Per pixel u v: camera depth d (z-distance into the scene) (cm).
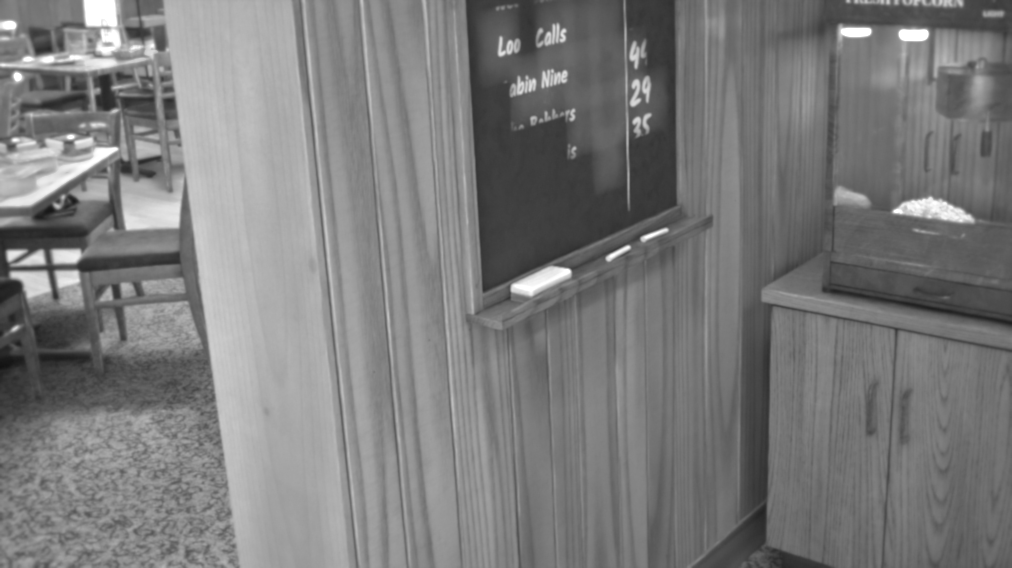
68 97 814.9
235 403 210.2
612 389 258.3
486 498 229.6
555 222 230.4
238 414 210.6
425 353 209.2
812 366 290.2
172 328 513.4
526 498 239.9
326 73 181.3
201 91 192.2
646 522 279.1
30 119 532.2
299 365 196.0
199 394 445.8
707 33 265.2
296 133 180.9
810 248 324.7
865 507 291.7
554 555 251.2
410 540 214.1
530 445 238.0
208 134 194.1
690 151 267.5
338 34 181.9
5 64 766.3
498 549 235.3
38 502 372.4
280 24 176.5
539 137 222.3
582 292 243.5
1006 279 259.6
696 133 268.3
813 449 296.4
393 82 192.6
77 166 469.9
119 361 480.6
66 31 961.5
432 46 198.2
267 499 212.3
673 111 256.9
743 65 280.0
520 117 217.0
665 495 284.0
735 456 309.6
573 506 253.7
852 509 294.2
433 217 205.2
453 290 212.3
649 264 261.7
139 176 785.6
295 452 203.3
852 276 281.3
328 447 197.2
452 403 217.3
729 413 303.0
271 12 177.0
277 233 190.2
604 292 249.8
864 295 283.7
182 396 444.8
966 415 269.1
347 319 193.1
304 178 182.6
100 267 451.8
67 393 452.4
